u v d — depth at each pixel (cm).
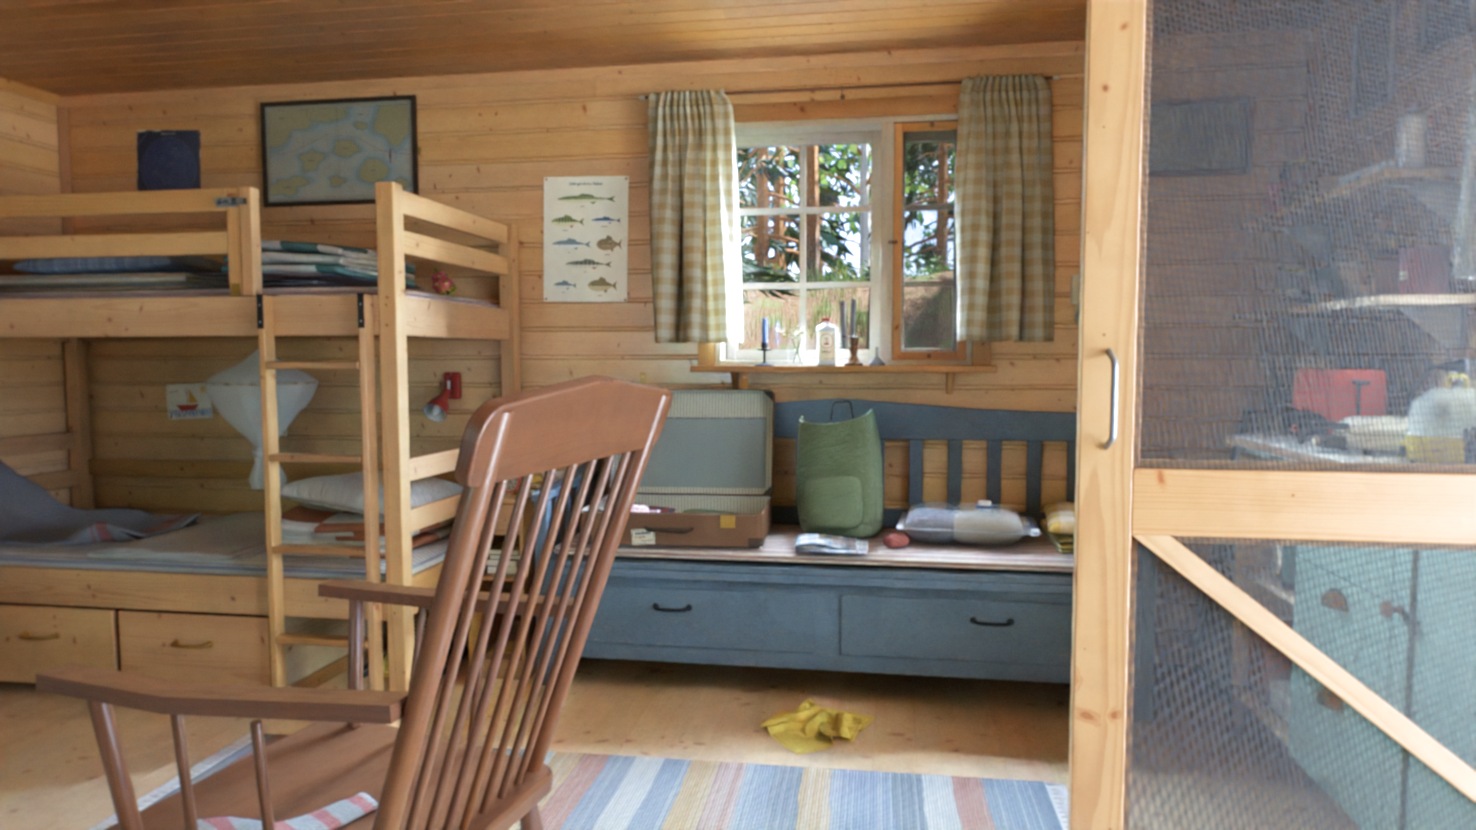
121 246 289.6
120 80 368.1
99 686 119.0
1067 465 334.0
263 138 378.5
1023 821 219.9
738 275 349.1
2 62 345.6
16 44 325.7
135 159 390.6
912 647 287.8
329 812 137.6
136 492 401.5
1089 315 125.9
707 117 341.3
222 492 394.6
